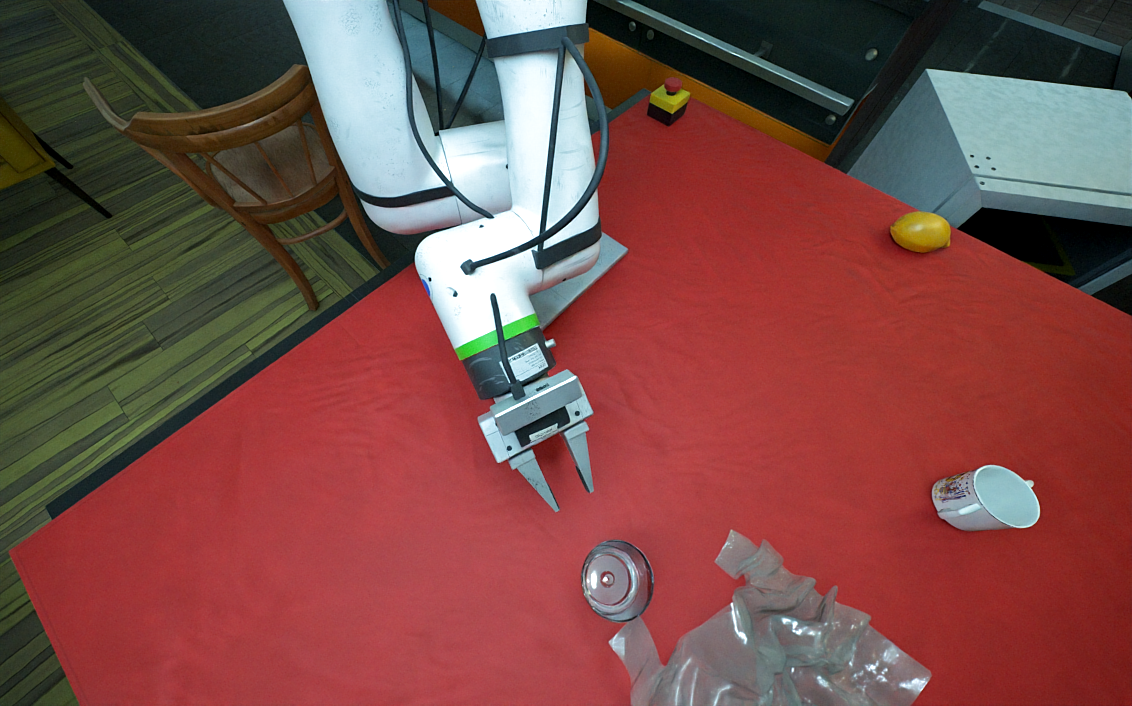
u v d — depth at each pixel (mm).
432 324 740
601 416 667
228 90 2375
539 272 484
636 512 600
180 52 2544
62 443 1422
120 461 620
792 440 655
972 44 2805
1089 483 634
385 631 526
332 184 1411
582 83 431
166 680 499
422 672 508
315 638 521
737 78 1544
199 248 1833
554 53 393
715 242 846
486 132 576
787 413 676
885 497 618
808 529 594
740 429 662
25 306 1673
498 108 2355
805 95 1302
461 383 688
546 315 739
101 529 574
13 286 1717
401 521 587
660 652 523
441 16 2626
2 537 1283
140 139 1066
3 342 1596
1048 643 537
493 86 2453
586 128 451
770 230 866
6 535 1286
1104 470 644
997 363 729
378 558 565
